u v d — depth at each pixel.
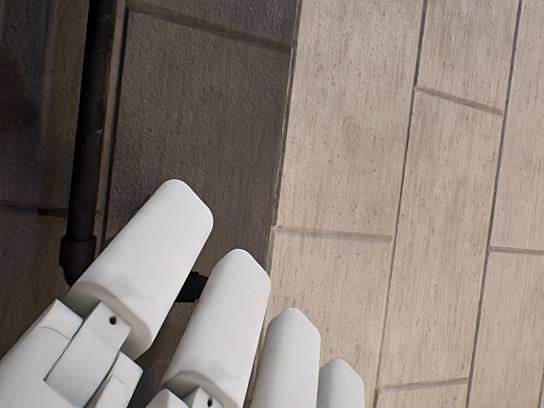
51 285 0.362
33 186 0.351
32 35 0.343
